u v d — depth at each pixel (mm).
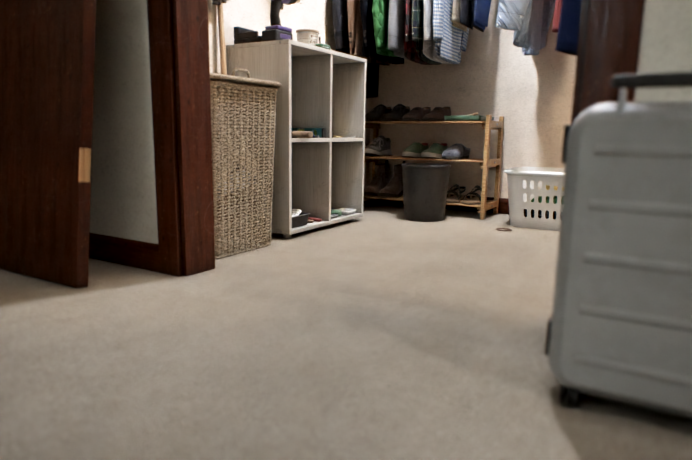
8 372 939
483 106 2896
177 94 1484
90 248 1769
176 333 1131
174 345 1068
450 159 2764
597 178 764
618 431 779
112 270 1629
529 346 1088
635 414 827
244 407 832
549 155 2761
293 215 2244
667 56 896
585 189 774
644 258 748
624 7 905
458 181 3027
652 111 725
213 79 1755
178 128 1501
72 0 1388
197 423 784
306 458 704
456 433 768
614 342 783
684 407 749
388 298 1391
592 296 790
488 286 1514
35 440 736
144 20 1507
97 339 1093
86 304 1310
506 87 2821
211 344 1075
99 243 1741
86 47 1383
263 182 1933
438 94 3014
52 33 1437
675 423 803
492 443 744
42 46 1463
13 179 1560
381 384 914
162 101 1496
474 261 1810
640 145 731
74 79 1397
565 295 810
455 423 794
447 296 1415
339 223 2530
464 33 2757
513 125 2831
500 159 2848
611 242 767
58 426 771
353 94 2541
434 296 1414
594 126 757
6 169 1577
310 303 1341
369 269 1684
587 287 792
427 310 1301
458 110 2969
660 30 896
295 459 701
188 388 890
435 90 3019
